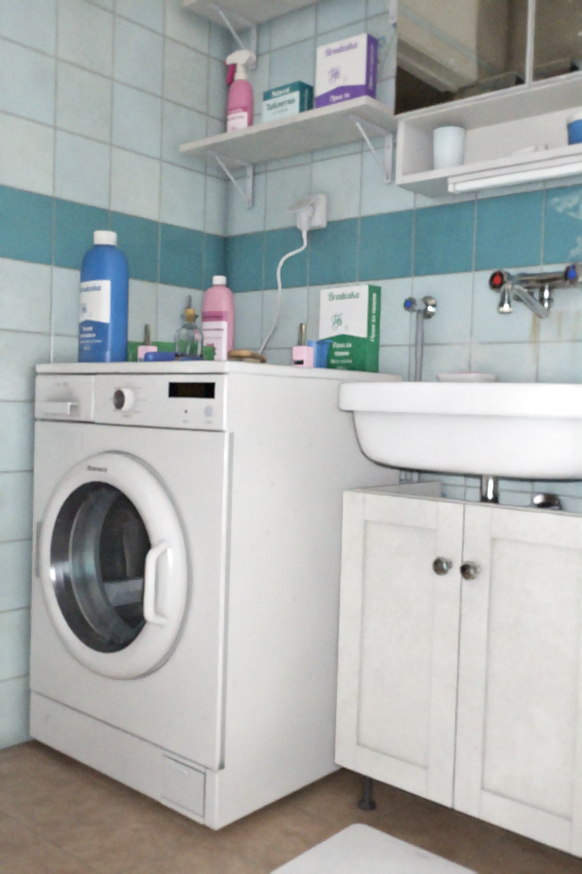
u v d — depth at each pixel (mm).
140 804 1631
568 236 1666
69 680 1787
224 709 1503
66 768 1778
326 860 1405
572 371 1662
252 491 1532
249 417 1517
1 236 1802
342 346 1874
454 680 1453
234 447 1492
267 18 2171
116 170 2018
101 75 1976
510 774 1394
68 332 1938
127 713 1659
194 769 1539
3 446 1828
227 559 1492
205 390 1501
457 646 1449
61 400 1793
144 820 1568
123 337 1842
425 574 1499
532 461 1299
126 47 2023
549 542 1339
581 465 1289
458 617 1447
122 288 1833
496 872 1428
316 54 2082
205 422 1503
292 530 1621
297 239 2127
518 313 1737
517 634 1385
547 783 1352
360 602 1584
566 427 1270
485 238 1785
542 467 1297
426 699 1499
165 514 1537
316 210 2058
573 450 1278
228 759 1517
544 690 1355
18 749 1866
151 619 1486
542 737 1357
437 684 1475
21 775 1739
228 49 2274
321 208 2051
